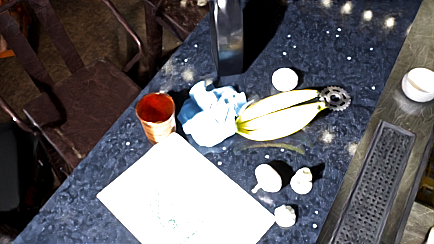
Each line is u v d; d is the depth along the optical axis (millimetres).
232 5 889
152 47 1877
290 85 961
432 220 1045
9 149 1933
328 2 1163
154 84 1005
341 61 1041
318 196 839
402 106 979
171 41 2557
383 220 819
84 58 2483
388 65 1032
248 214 818
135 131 930
